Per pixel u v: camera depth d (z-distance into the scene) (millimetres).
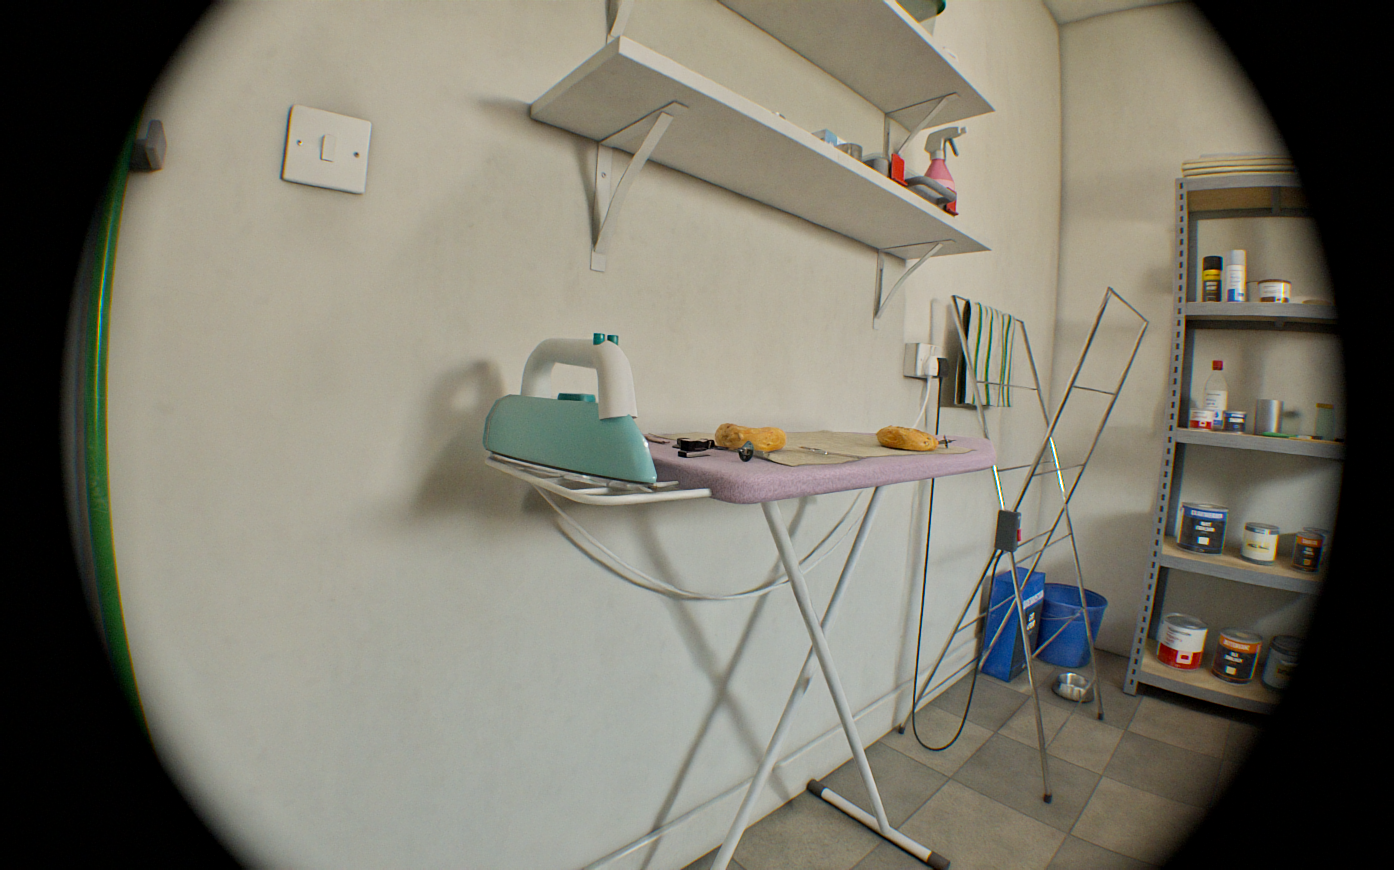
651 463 502
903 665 1584
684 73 622
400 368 653
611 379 533
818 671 1292
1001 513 1336
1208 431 1605
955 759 1409
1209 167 1561
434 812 712
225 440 537
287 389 574
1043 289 2117
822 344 1191
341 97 575
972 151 1612
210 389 524
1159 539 1678
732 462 603
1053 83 2117
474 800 751
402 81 616
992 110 1204
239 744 551
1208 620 1802
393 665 670
